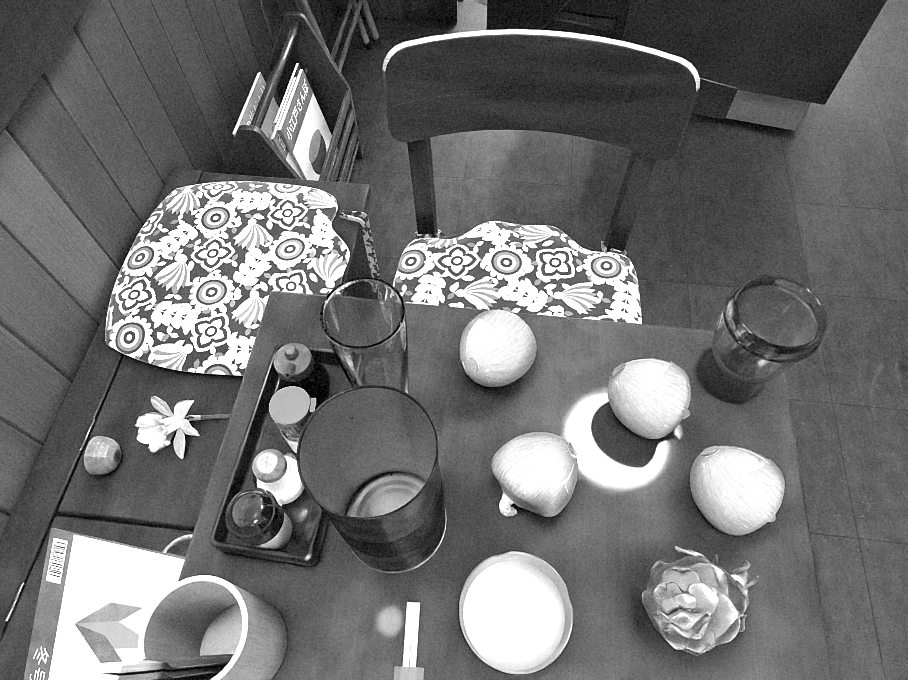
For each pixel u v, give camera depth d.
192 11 1.266
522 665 0.551
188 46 1.264
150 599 0.752
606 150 1.841
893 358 1.482
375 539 0.477
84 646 0.769
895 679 1.155
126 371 1.019
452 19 2.150
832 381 1.456
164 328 1.017
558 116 0.926
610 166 1.809
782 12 1.493
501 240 1.067
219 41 1.388
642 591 0.584
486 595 0.580
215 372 0.992
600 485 0.634
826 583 1.239
